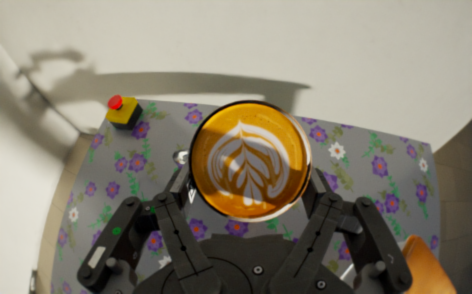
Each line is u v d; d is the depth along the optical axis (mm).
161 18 446
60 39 537
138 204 91
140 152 413
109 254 61
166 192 101
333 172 344
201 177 119
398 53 325
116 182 381
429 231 229
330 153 365
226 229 317
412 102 425
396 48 317
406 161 326
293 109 663
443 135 451
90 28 489
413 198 280
